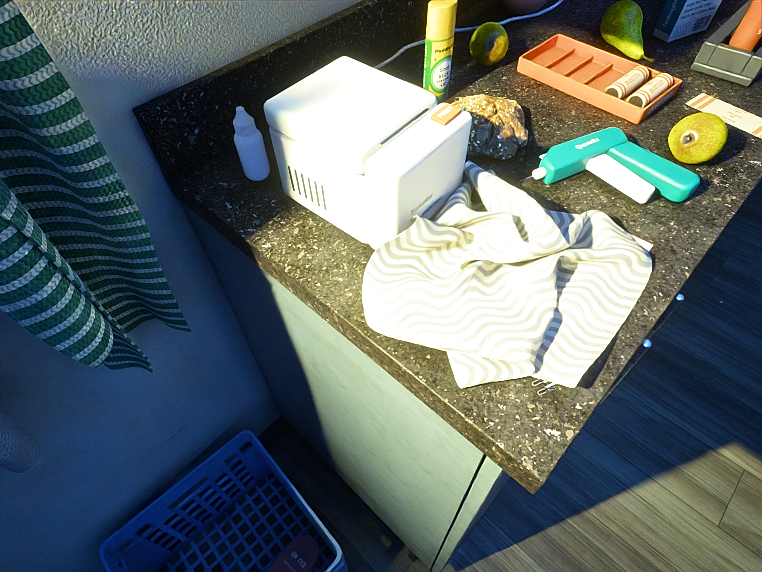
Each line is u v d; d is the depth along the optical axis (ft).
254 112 2.088
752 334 4.851
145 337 2.418
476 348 1.357
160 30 1.686
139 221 1.707
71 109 1.332
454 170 1.625
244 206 1.851
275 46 2.011
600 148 1.881
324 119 1.490
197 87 1.834
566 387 1.366
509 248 1.515
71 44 1.520
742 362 4.664
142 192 1.966
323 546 3.742
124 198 1.608
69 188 1.563
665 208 1.798
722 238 5.638
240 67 1.922
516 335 1.376
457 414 1.336
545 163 1.845
